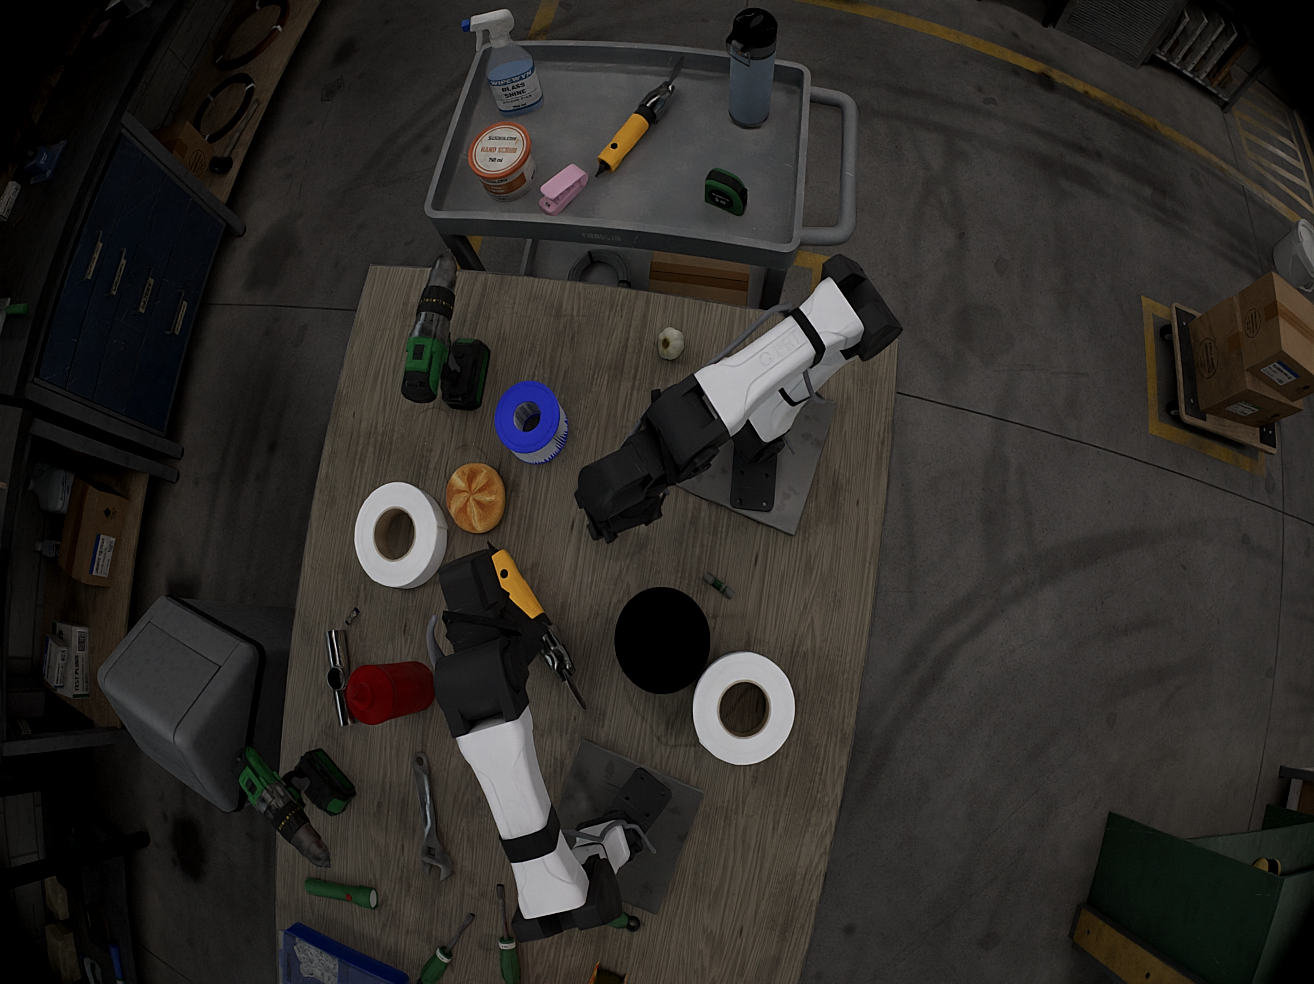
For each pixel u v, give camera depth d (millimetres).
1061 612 1835
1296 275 1809
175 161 1625
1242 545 1812
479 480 1103
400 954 1050
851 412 1124
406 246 2073
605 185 1213
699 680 1062
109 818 1897
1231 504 1832
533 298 1175
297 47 2249
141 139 1426
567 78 1251
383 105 2160
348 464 1158
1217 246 1947
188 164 1876
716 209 1196
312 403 2026
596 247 1882
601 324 1163
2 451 1182
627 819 945
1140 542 1842
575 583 1114
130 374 1680
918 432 1920
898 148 2034
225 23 2116
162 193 1615
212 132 2017
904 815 1796
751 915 1036
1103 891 1636
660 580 1108
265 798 871
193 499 2016
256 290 2095
